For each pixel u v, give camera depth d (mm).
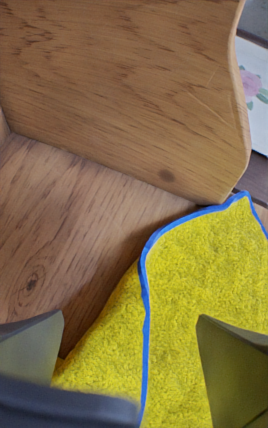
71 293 227
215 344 108
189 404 179
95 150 254
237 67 137
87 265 237
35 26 142
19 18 138
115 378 176
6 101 234
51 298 224
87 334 191
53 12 129
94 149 253
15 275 229
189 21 111
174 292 228
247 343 79
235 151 182
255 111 547
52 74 183
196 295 228
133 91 173
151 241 223
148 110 183
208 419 170
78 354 180
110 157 254
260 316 223
